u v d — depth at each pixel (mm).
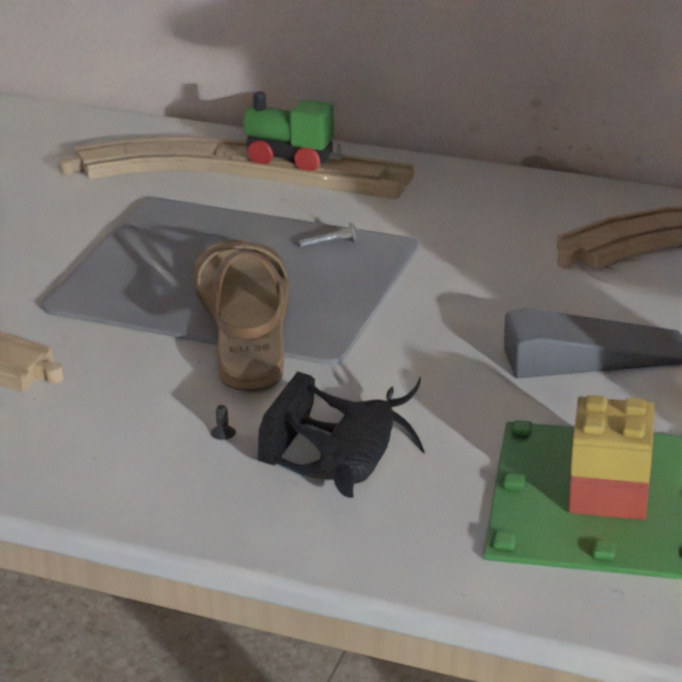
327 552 932
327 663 1545
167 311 1148
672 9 1234
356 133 1385
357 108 1372
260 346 1081
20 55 1464
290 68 1375
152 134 1402
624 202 1278
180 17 1387
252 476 993
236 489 983
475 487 979
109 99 1455
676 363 1084
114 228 1262
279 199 1296
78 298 1166
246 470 999
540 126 1322
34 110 1449
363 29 1333
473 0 1286
